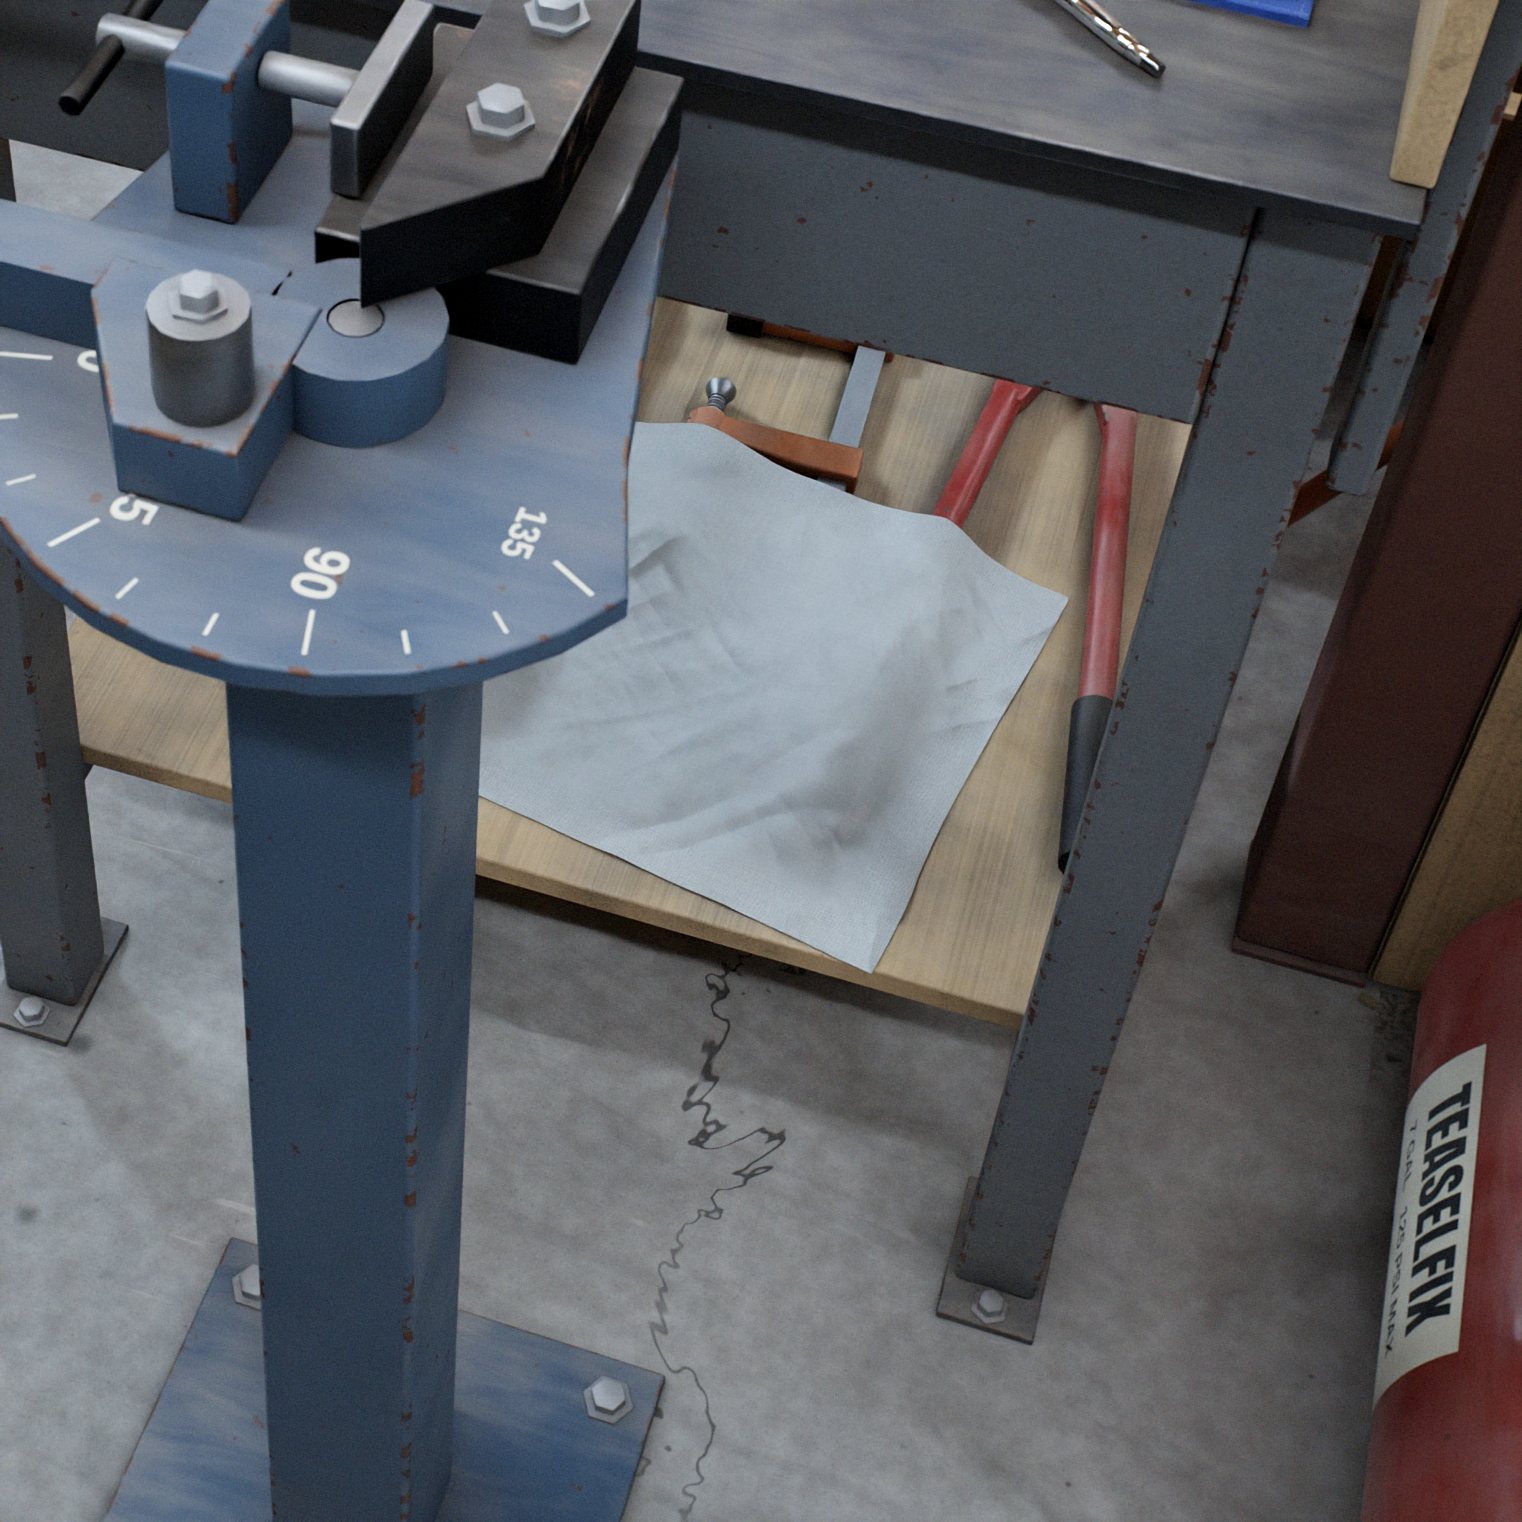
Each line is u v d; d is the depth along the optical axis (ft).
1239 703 6.848
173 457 3.020
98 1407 5.447
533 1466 5.371
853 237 3.957
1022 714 5.841
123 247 3.224
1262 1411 5.545
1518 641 5.436
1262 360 3.880
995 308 3.964
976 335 4.008
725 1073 6.038
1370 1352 5.645
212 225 3.421
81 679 5.801
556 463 3.153
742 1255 5.733
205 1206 5.761
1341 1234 5.829
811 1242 5.761
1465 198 3.683
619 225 3.303
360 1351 4.560
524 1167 5.855
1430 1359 4.876
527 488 3.123
